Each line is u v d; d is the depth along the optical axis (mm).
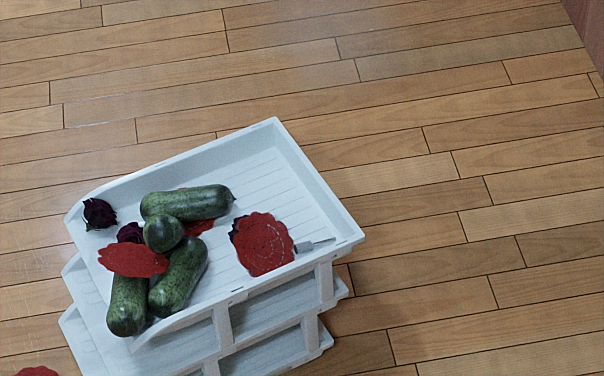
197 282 1679
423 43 2359
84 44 2419
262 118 2236
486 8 2423
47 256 2030
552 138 2155
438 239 2005
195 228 1745
